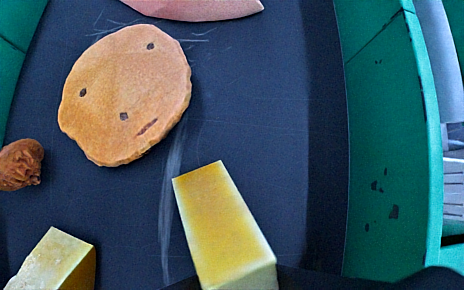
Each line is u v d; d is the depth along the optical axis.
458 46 0.247
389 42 0.111
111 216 0.141
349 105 0.162
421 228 0.083
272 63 0.161
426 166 0.085
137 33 0.137
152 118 0.129
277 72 0.161
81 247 0.124
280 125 0.155
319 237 0.145
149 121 0.129
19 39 0.147
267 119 0.155
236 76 0.159
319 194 0.149
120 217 0.141
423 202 0.084
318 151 0.153
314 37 0.167
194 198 0.104
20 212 0.137
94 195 0.143
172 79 0.132
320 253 0.143
